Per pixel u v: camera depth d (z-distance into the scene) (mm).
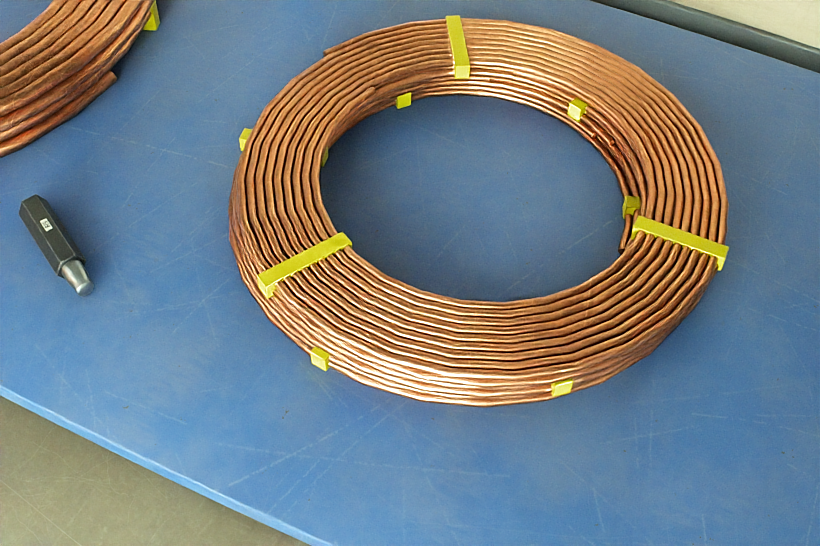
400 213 753
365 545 589
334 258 676
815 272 725
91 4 836
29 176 772
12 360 664
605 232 745
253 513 604
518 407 650
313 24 894
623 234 737
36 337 676
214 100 829
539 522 600
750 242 742
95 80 815
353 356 643
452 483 615
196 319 689
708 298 708
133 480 792
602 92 786
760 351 680
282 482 614
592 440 635
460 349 634
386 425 640
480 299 704
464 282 713
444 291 708
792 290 714
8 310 690
